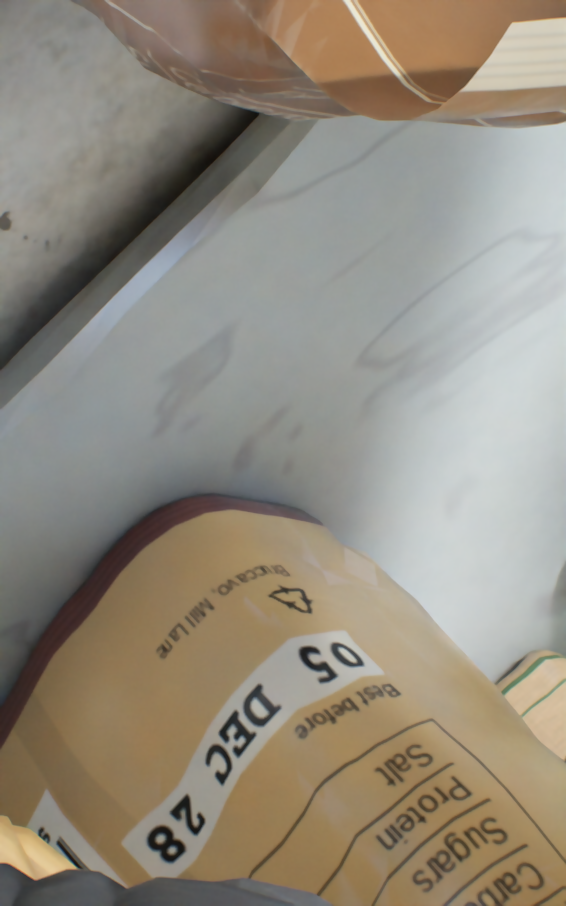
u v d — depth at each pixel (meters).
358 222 0.413
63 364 0.393
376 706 0.391
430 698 0.396
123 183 0.397
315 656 0.396
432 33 0.223
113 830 0.405
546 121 0.276
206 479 0.432
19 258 0.393
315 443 0.445
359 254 0.419
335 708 0.389
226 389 0.419
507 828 0.370
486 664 0.535
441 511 0.485
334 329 0.427
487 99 0.198
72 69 0.375
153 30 0.246
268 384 0.426
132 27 0.251
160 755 0.407
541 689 0.535
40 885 0.063
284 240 0.404
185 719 0.403
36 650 0.431
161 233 0.393
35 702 0.426
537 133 0.428
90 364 0.394
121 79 0.382
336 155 0.399
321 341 0.427
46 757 0.420
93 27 0.372
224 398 0.421
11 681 0.434
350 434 0.450
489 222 0.436
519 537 0.510
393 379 0.447
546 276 0.457
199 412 0.419
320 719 0.387
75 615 0.425
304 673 0.393
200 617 0.408
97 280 0.396
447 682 0.406
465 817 0.370
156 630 0.412
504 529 0.504
